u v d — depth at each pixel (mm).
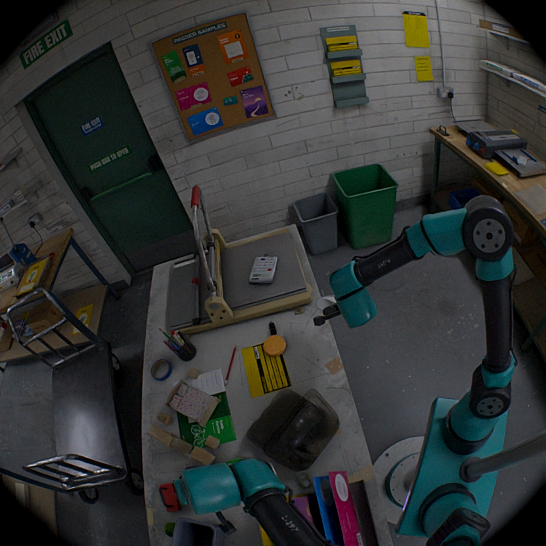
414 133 2109
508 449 443
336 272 735
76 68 1418
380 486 1258
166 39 1368
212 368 1144
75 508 1372
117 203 2334
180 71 1550
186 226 2647
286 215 2538
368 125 2034
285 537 279
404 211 2644
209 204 2338
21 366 2426
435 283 2070
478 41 1460
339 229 2669
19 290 1664
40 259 1828
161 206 2451
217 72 1607
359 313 705
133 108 1803
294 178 2294
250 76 1662
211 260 1315
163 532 712
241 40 1470
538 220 1154
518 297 1558
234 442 929
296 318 1215
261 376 1080
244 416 989
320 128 2018
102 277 2529
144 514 1365
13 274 1781
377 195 2067
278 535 287
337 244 2554
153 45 1376
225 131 1933
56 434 1540
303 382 1030
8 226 1993
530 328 1405
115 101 1724
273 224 2583
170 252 2820
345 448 839
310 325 1179
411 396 1599
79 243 2332
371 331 1961
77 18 1063
